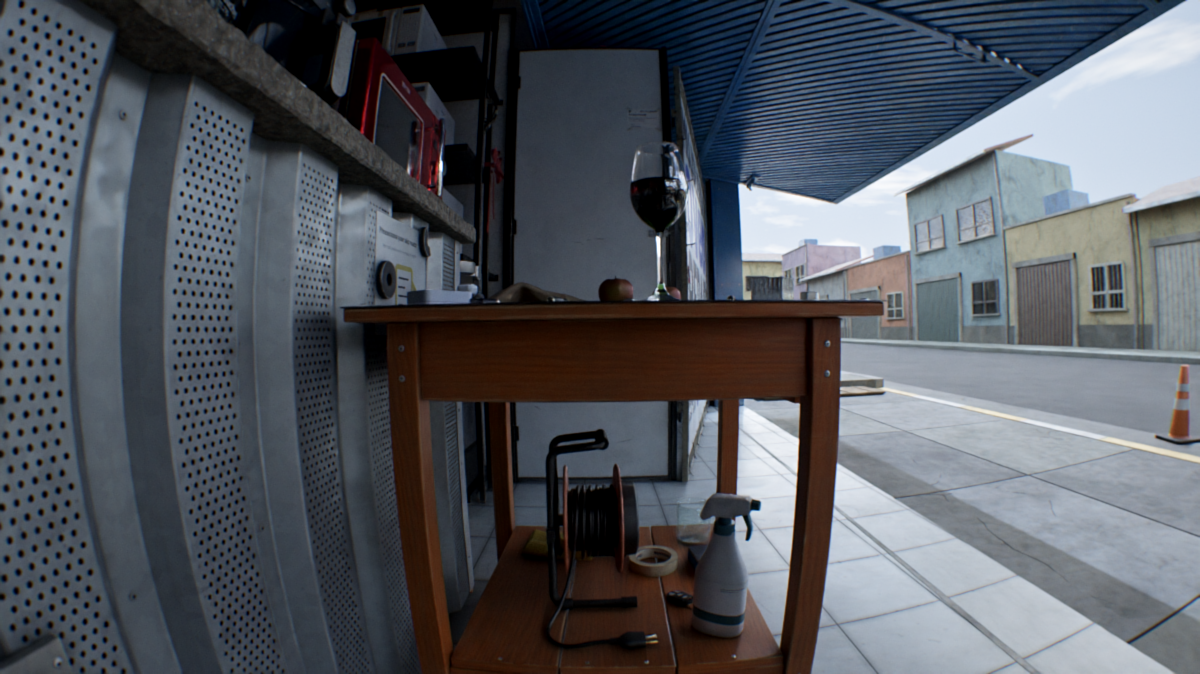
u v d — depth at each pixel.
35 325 0.173
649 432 2.268
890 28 1.739
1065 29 1.247
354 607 0.578
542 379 0.633
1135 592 0.703
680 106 2.188
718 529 0.711
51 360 0.186
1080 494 1.398
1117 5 0.972
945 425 3.002
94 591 0.190
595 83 2.262
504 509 1.173
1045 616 0.777
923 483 1.901
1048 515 1.304
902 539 1.388
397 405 0.622
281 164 0.482
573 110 2.260
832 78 2.310
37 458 0.167
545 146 2.257
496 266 2.291
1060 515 1.275
